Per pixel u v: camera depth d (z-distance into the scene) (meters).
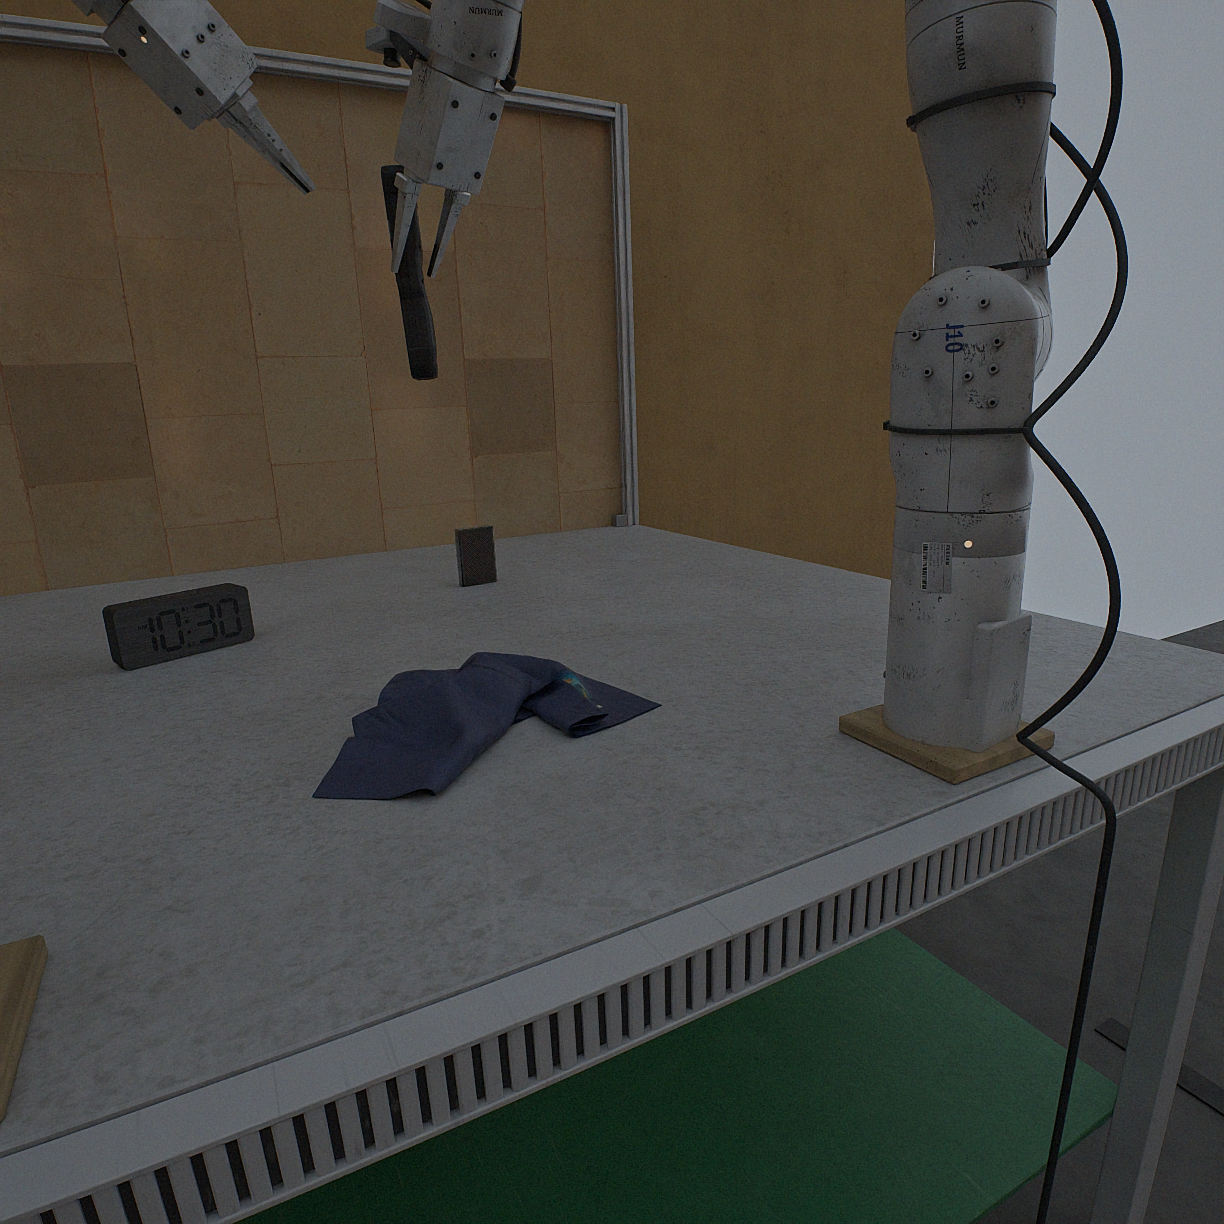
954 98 0.475
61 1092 0.301
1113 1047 1.263
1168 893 0.802
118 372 1.295
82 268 1.240
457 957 0.376
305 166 1.361
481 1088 0.342
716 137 1.880
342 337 1.452
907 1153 0.857
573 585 1.194
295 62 1.299
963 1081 0.947
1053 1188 1.034
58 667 0.869
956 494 0.511
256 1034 0.330
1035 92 0.468
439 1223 0.799
